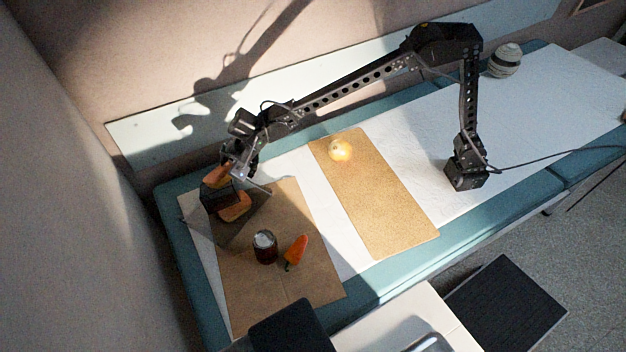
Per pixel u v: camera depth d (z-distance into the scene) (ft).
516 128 4.113
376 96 4.619
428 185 3.566
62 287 1.281
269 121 2.771
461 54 2.305
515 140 3.985
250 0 2.827
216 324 2.693
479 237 3.196
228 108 3.442
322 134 4.051
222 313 2.744
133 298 2.038
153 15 2.541
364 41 3.779
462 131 2.956
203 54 2.948
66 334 1.175
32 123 1.685
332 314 2.740
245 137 2.919
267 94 3.571
